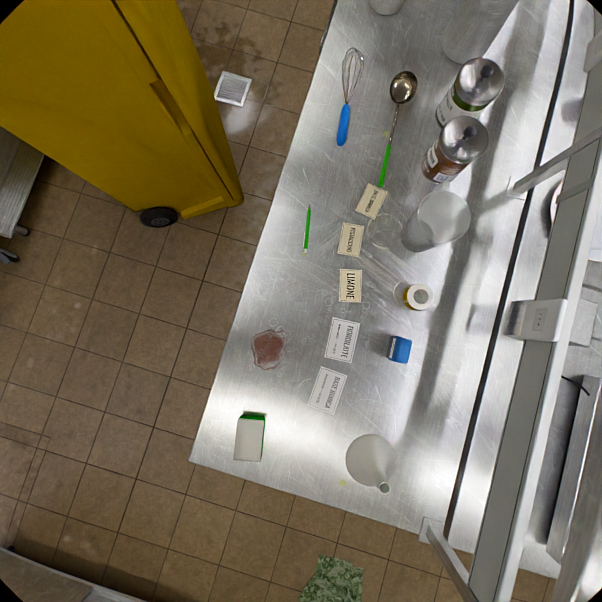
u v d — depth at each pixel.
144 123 0.950
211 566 1.540
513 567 0.483
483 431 0.734
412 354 0.749
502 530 0.511
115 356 1.628
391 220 0.778
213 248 1.685
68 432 1.592
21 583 1.288
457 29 0.752
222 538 1.553
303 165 0.789
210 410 0.734
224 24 1.802
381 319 0.756
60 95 0.782
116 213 1.697
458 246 0.774
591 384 0.707
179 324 1.646
